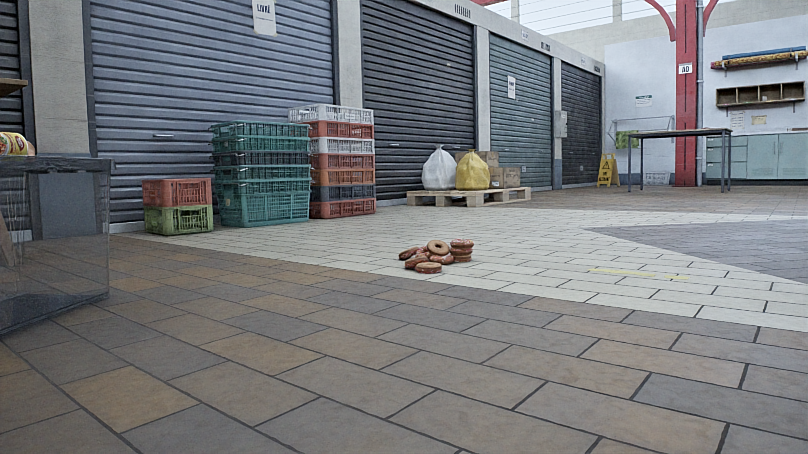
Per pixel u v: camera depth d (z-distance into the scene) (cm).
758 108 852.1
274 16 405.1
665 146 952.1
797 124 818.7
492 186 523.3
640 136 676.6
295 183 356.0
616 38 1432.9
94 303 135.1
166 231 291.6
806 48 801.4
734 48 866.6
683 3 810.6
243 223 330.7
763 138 802.1
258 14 393.4
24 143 119.2
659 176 921.5
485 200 551.6
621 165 1006.4
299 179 357.0
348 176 396.8
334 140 408.6
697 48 809.7
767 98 841.7
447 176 504.5
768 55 809.9
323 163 375.7
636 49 969.7
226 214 343.8
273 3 403.8
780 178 791.8
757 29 842.3
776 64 829.8
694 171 822.7
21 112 276.1
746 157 819.5
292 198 355.2
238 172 325.1
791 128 814.9
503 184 515.9
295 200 357.4
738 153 826.3
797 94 814.3
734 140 828.4
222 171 340.5
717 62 856.9
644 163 978.6
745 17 1231.1
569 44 1520.1
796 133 773.2
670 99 939.6
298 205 360.3
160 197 294.8
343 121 389.1
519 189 537.6
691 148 822.6
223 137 334.1
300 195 374.1
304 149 360.7
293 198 356.0
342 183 391.7
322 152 374.8
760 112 850.8
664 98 946.0
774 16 1192.6
